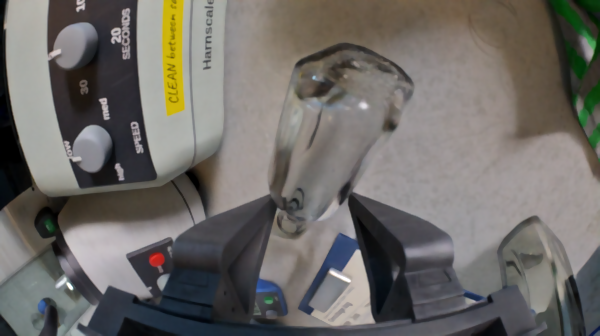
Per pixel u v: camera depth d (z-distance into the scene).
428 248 0.067
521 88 0.080
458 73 0.096
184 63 0.109
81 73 0.074
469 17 0.079
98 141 0.086
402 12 0.095
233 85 0.162
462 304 0.053
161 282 0.196
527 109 0.082
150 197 0.186
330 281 0.197
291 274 0.239
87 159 0.086
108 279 0.156
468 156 0.111
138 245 0.176
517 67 0.077
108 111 0.091
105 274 0.154
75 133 0.087
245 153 0.187
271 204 0.132
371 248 0.110
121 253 0.166
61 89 0.071
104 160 0.091
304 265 0.220
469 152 0.110
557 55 0.058
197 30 0.106
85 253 0.144
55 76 0.066
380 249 0.110
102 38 0.071
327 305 0.219
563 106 0.067
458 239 0.135
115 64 0.081
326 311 0.229
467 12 0.078
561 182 0.081
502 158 0.101
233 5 0.132
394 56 0.108
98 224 0.159
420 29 0.095
